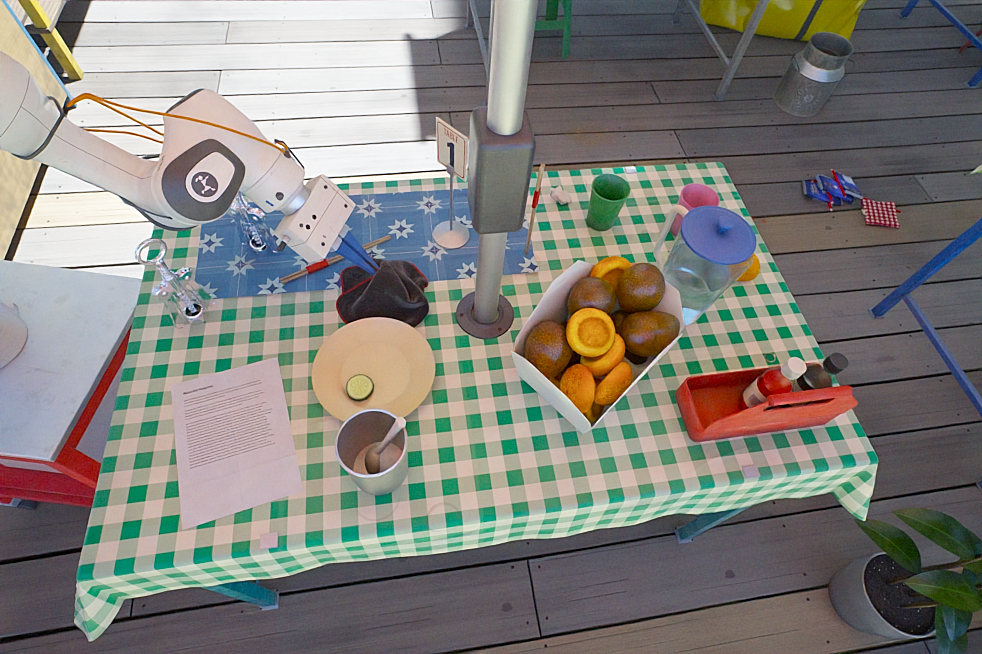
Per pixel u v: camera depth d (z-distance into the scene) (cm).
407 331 94.3
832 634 143.4
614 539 152.3
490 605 141.3
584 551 149.7
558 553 151.2
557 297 85.9
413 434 86.7
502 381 92.7
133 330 92.7
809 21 280.7
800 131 254.0
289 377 90.3
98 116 225.8
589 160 232.9
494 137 63.3
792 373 80.7
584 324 80.9
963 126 264.1
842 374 185.8
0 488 128.4
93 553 74.6
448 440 86.6
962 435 176.8
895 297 189.9
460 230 108.1
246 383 89.0
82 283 112.3
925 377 189.6
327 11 278.1
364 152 225.9
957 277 212.8
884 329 196.9
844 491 98.3
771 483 89.3
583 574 146.6
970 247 221.9
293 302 98.0
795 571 150.9
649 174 122.2
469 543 88.3
